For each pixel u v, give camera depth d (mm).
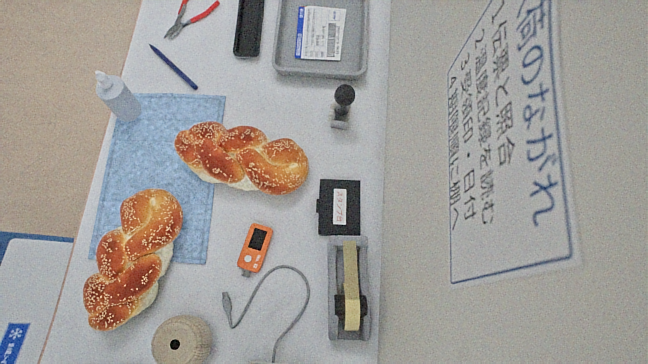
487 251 246
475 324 254
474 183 276
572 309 166
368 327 529
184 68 701
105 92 593
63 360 555
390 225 547
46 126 1560
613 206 150
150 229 557
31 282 974
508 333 213
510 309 213
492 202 246
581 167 168
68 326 569
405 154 498
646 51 151
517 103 226
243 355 557
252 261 584
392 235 528
